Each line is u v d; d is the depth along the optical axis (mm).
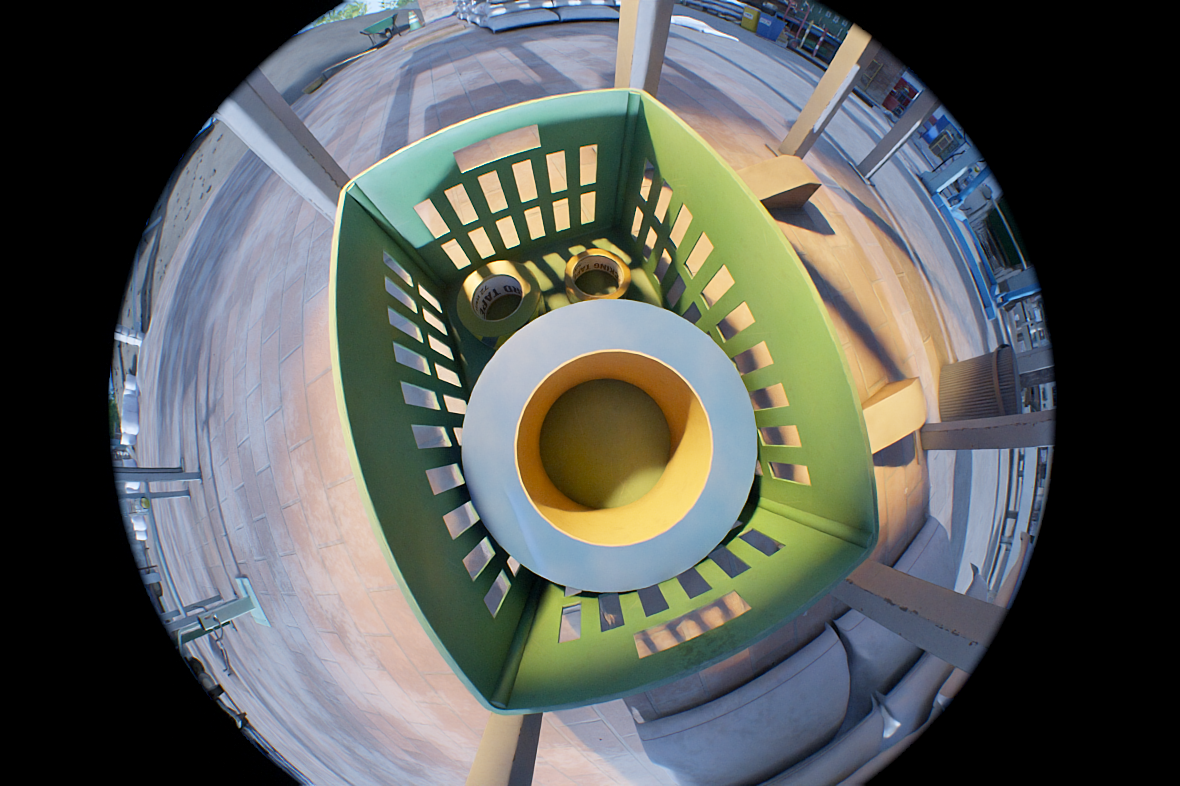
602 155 294
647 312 299
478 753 166
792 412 237
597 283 459
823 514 216
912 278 480
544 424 439
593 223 447
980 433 202
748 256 213
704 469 293
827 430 193
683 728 315
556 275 461
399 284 291
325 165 216
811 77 704
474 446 287
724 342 319
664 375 323
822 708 215
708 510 279
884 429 380
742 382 291
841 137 560
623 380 440
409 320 301
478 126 194
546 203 362
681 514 282
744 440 285
